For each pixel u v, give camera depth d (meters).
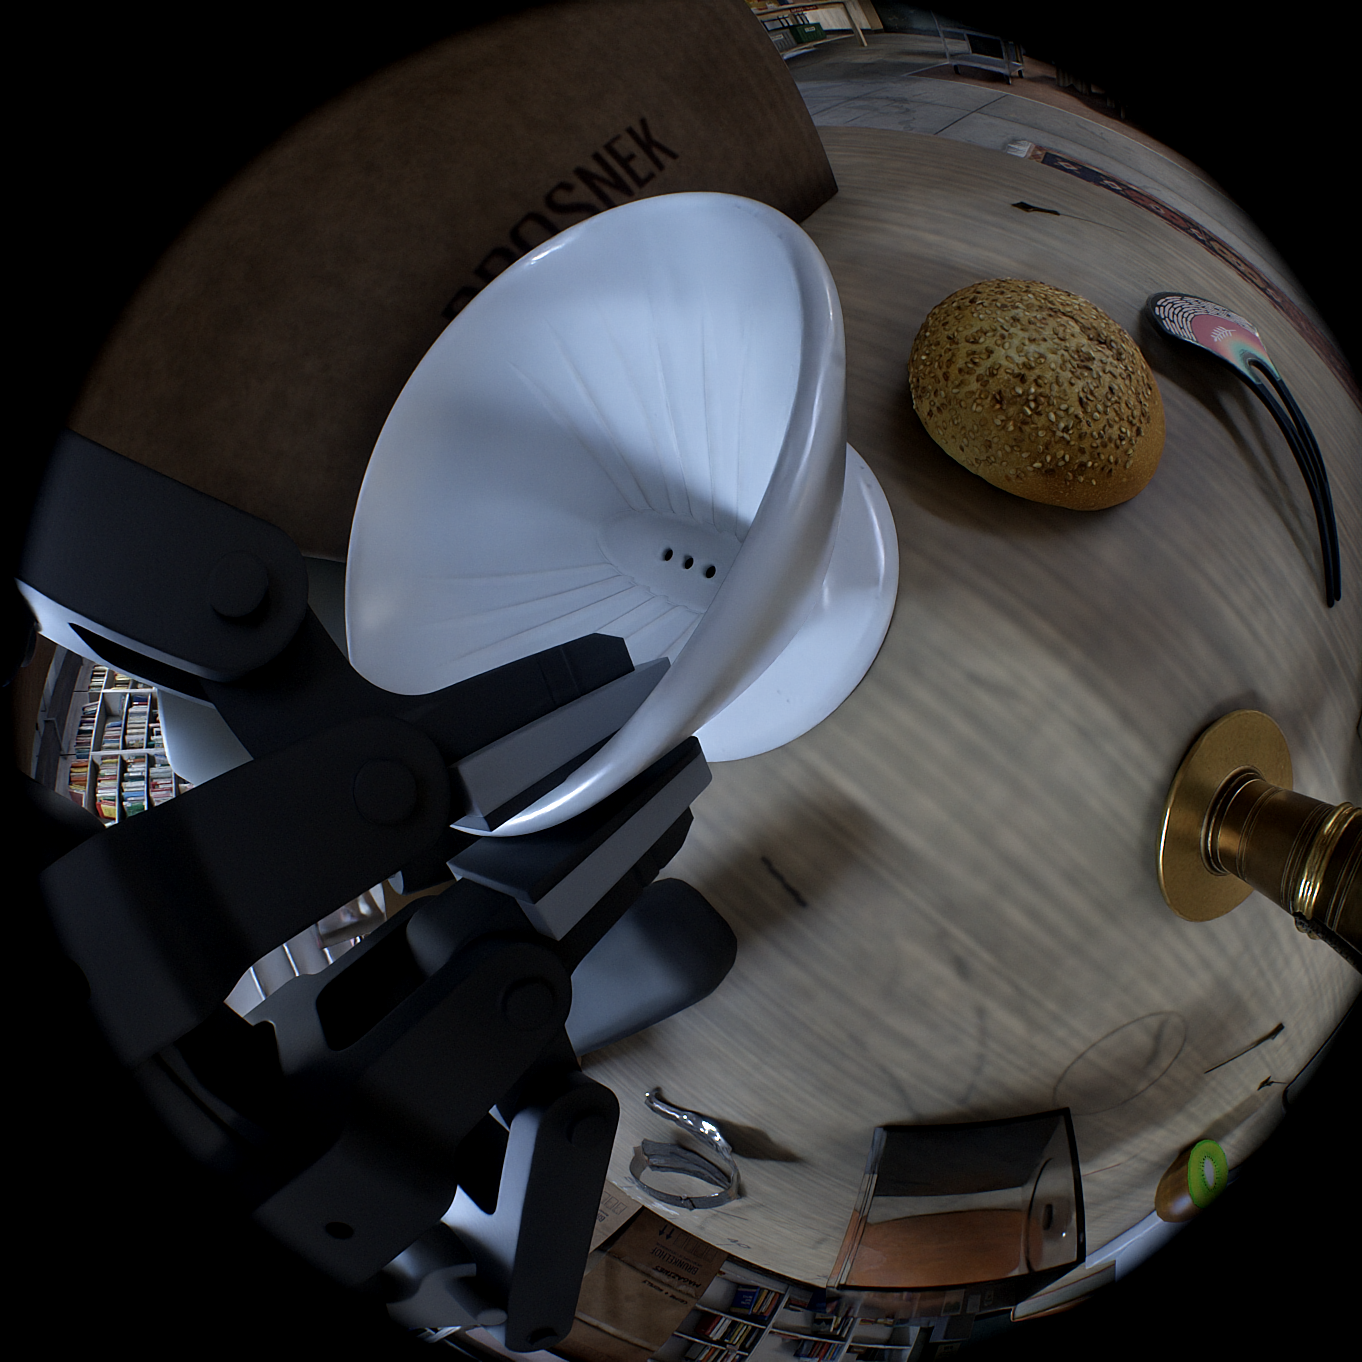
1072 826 0.082
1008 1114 0.077
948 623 0.097
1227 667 0.059
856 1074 0.103
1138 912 0.070
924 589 0.100
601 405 0.089
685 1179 0.136
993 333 0.057
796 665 0.110
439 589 0.090
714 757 0.122
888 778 0.104
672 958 0.085
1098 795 0.079
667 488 0.107
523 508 0.109
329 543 0.084
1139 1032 0.060
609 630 0.102
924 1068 0.094
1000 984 0.087
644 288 0.057
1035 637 0.087
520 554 0.109
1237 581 0.055
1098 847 0.078
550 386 0.084
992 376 0.062
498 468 0.098
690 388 0.076
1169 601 0.069
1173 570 0.067
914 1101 0.093
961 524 0.094
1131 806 0.074
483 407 0.083
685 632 0.101
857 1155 0.099
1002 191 0.064
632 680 0.053
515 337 0.070
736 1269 0.876
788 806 0.116
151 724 1.263
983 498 0.091
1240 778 0.050
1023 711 0.089
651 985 0.084
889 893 0.103
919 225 0.086
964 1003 0.091
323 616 0.114
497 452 0.095
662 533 0.122
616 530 0.129
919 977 0.098
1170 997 0.057
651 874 0.054
